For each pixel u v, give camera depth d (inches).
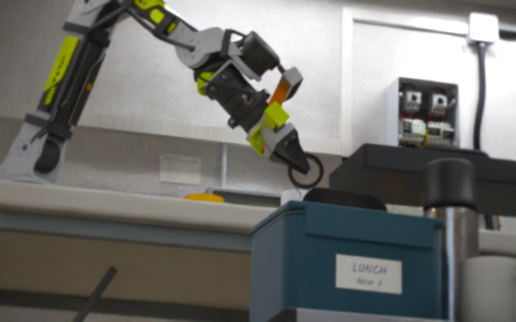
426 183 71.27
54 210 71.93
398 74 210.38
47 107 84.85
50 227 72.52
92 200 72.33
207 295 91.73
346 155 202.14
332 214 63.17
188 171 196.56
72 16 86.22
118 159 194.48
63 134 85.55
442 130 206.33
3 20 196.26
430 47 213.30
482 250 77.51
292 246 62.53
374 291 63.00
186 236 74.33
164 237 73.99
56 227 72.60
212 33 79.69
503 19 218.34
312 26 209.00
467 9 217.15
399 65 210.90
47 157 85.02
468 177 70.68
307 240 62.63
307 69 206.58
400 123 205.01
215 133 197.78
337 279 62.54
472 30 213.18
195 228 74.54
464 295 64.41
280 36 207.06
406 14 213.96
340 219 63.23
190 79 201.09
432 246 64.41
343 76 206.63
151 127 195.49
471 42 214.67
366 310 62.58
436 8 215.71
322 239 62.90
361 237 63.32
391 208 199.81
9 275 87.75
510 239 78.07
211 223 73.77
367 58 209.82
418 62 211.94
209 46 79.52
